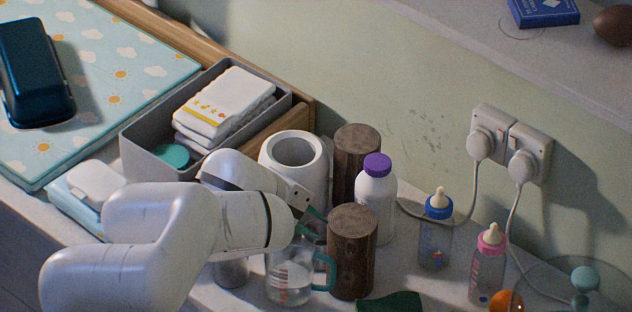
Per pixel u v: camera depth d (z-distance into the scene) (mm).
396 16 2485
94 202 2498
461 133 2530
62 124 2708
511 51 2082
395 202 2500
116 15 2987
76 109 2740
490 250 2358
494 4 2164
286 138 2557
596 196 2389
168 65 2845
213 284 2470
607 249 2436
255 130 2655
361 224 2371
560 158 2400
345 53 2624
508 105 2417
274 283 2398
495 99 2430
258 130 2663
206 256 1727
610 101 2007
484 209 2593
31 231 2617
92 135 2690
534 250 2561
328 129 2772
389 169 2451
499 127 2413
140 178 2625
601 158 2337
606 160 2332
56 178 2642
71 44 2888
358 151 2502
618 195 2355
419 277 2496
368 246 2375
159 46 2888
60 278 1670
